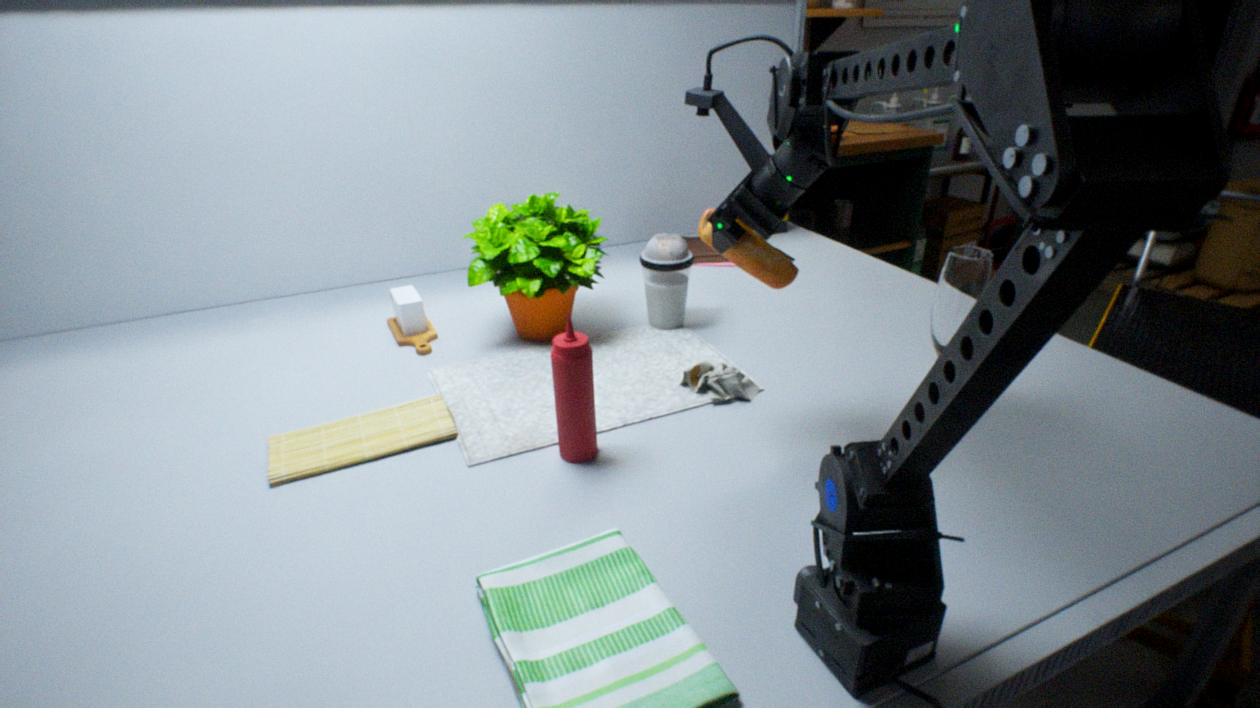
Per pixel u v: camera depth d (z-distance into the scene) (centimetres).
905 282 149.5
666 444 94.8
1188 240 326.0
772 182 79.2
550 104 152.5
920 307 137.1
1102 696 115.0
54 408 104.4
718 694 58.3
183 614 68.4
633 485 86.8
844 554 59.1
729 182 181.1
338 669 62.7
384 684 61.3
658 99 163.0
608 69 154.9
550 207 117.4
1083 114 380.3
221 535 78.8
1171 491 84.6
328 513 82.2
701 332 127.3
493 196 155.5
